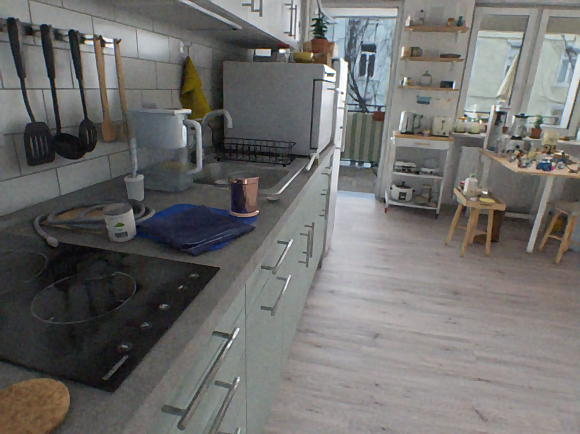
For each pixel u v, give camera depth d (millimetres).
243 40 1747
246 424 912
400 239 3085
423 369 1625
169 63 1354
